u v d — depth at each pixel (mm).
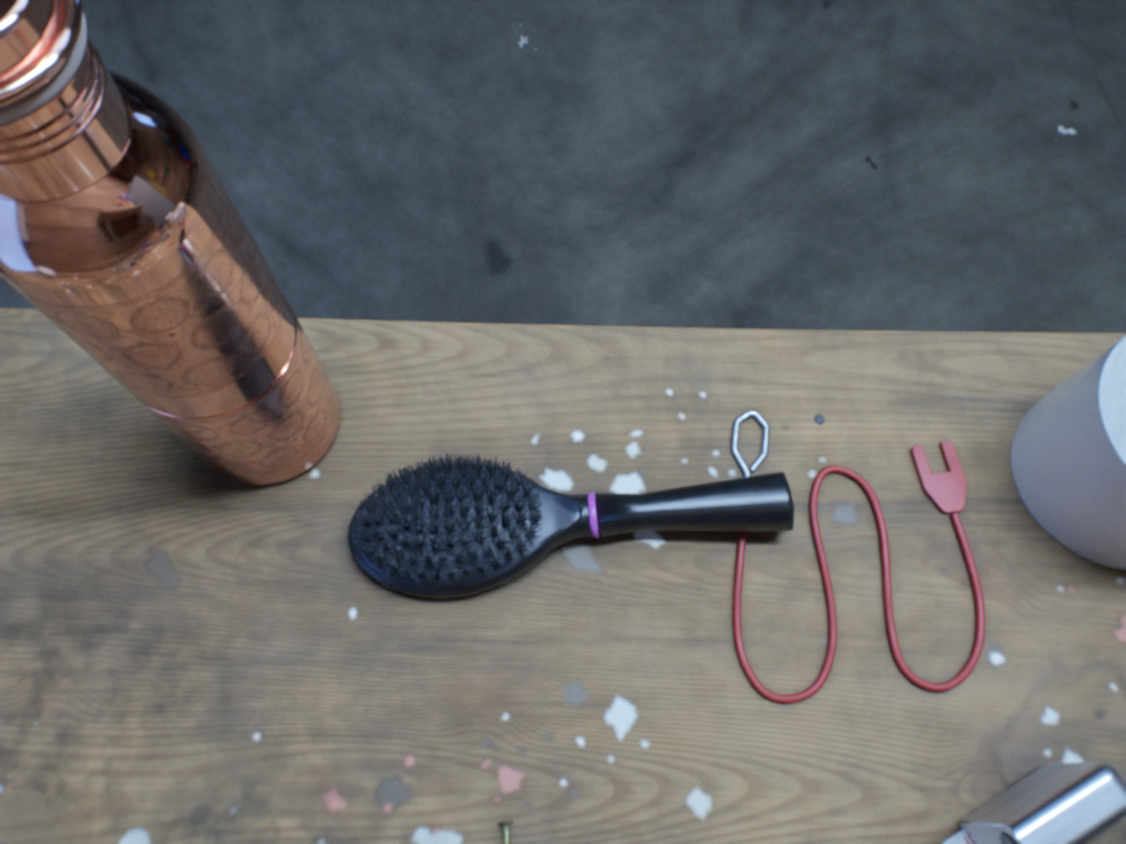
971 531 482
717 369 513
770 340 519
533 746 441
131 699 447
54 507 479
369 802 432
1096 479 431
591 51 1703
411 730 443
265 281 365
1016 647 462
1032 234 1578
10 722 443
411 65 1684
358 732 442
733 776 438
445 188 1594
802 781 438
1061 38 1722
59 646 455
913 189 1607
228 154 1609
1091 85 1686
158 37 1691
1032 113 1664
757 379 511
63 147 260
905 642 462
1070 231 1580
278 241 1551
